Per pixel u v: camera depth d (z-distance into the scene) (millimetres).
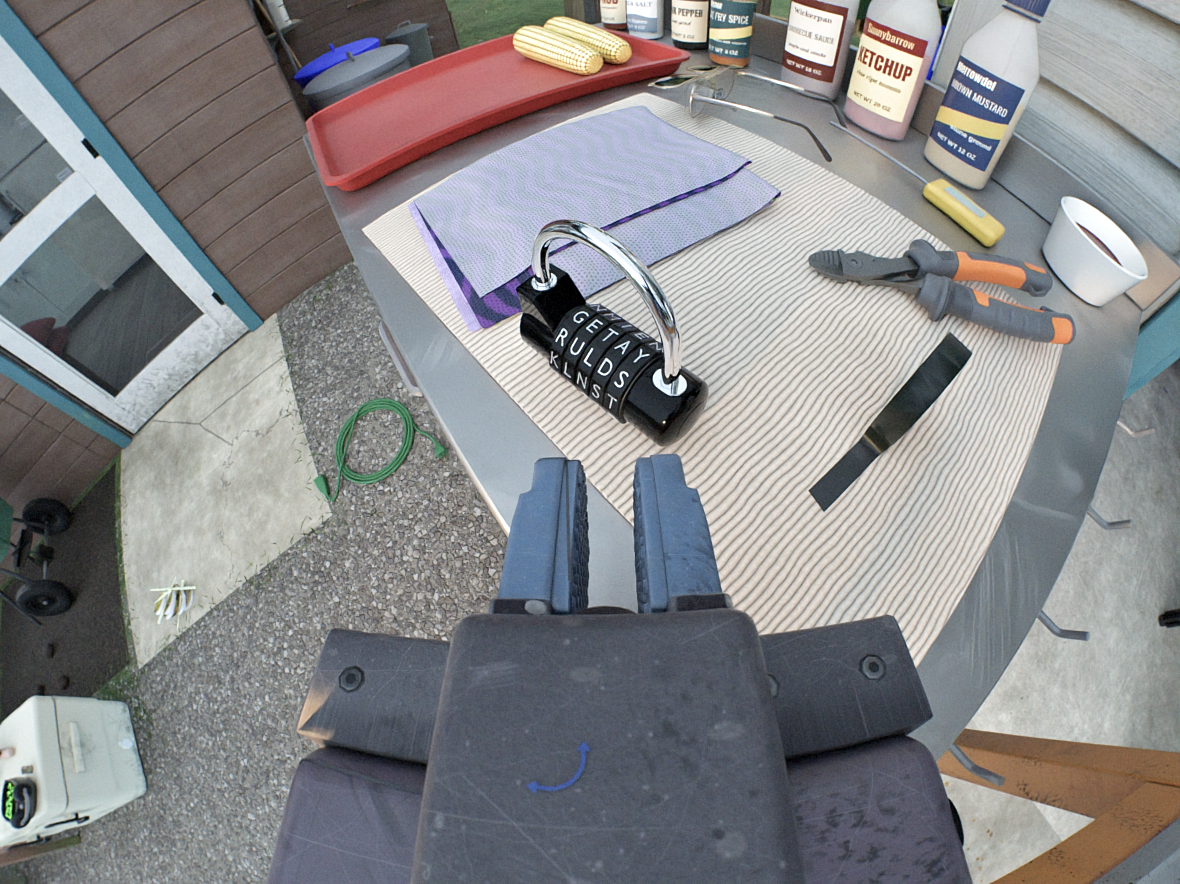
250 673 935
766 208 269
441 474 1191
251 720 871
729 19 361
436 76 462
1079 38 178
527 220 254
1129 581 850
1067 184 245
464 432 210
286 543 1115
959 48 277
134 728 807
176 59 654
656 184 264
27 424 890
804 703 52
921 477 181
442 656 60
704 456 193
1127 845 74
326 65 1421
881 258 228
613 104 357
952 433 189
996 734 259
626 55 402
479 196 273
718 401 204
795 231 258
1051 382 199
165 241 1020
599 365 177
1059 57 204
